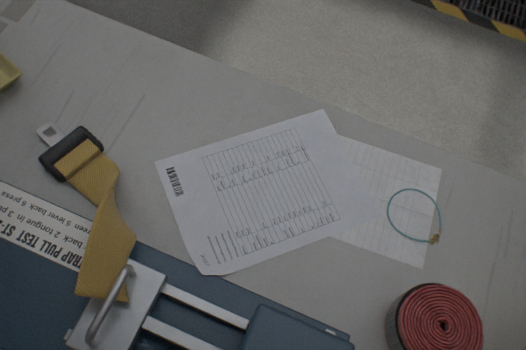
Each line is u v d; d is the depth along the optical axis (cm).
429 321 45.0
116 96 58.5
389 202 54.9
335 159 57.0
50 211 50.4
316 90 164.6
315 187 55.2
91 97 58.2
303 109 59.8
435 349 44.0
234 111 58.9
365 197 55.2
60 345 45.0
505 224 55.2
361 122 59.6
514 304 51.3
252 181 55.0
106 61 60.6
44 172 53.6
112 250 45.0
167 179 54.3
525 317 50.8
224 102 59.3
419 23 181.4
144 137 56.4
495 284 52.1
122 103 58.1
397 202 55.3
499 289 51.9
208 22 173.7
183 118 57.9
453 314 45.5
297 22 177.0
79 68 59.8
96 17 63.4
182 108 58.5
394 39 177.1
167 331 43.8
